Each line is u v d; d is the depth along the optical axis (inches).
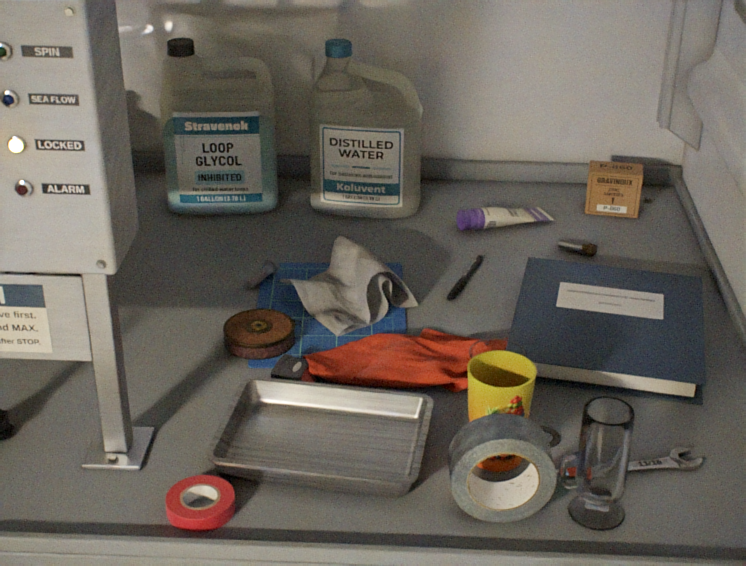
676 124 77.07
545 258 73.31
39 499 52.38
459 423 57.76
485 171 83.32
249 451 55.35
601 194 78.20
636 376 59.77
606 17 78.43
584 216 78.72
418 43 79.88
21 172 46.17
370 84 81.46
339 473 52.02
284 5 79.02
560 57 79.91
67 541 48.94
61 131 45.24
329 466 54.40
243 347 62.21
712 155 74.31
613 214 78.73
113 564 49.45
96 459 54.57
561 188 82.72
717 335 65.36
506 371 54.84
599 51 79.58
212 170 76.67
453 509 52.04
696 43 74.38
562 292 66.72
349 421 57.55
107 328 51.64
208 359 62.66
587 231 76.72
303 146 83.96
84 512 51.63
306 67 81.07
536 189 82.53
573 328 63.27
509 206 80.01
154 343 64.03
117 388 53.19
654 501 52.68
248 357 62.47
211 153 76.08
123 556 49.28
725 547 50.06
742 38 68.14
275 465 52.48
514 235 76.11
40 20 43.12
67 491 52.88
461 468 49.78
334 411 58.20
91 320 51.48
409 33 79.57
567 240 74.36
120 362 53.07
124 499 52.43
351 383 60.33
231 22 79.76
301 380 59.36
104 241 47.50
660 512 52.02
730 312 67.04
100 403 53.65
